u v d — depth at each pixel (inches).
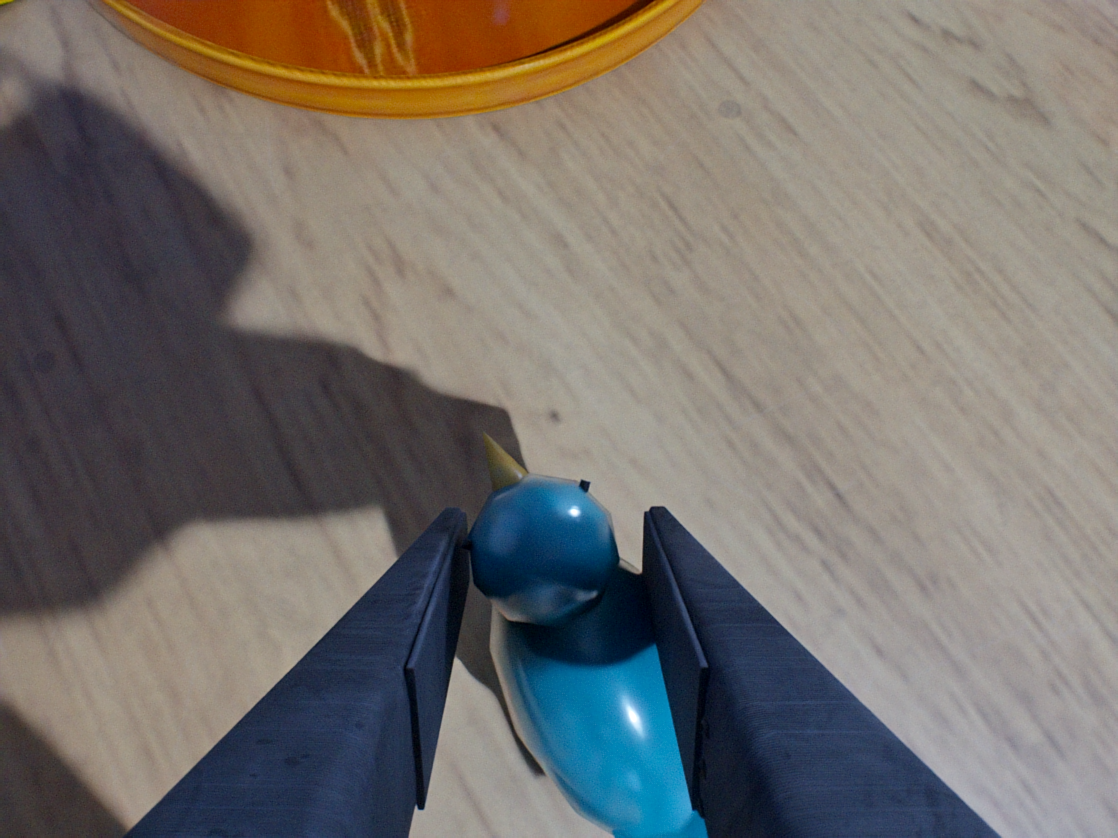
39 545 7.63
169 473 7.90
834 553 7.86
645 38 9.47
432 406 8.21
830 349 8.57
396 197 8.99
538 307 8.61
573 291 8.69
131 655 7.34
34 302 8.44
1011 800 7.18
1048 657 7.61
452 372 8.34
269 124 9.25
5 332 8.32
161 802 2.65
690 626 3.97
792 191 9.19
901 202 9.20
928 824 2.47
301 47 9.36
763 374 8.45
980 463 8.21
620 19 9.65
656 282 8.76
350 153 9.16
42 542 7.64
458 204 8.99
